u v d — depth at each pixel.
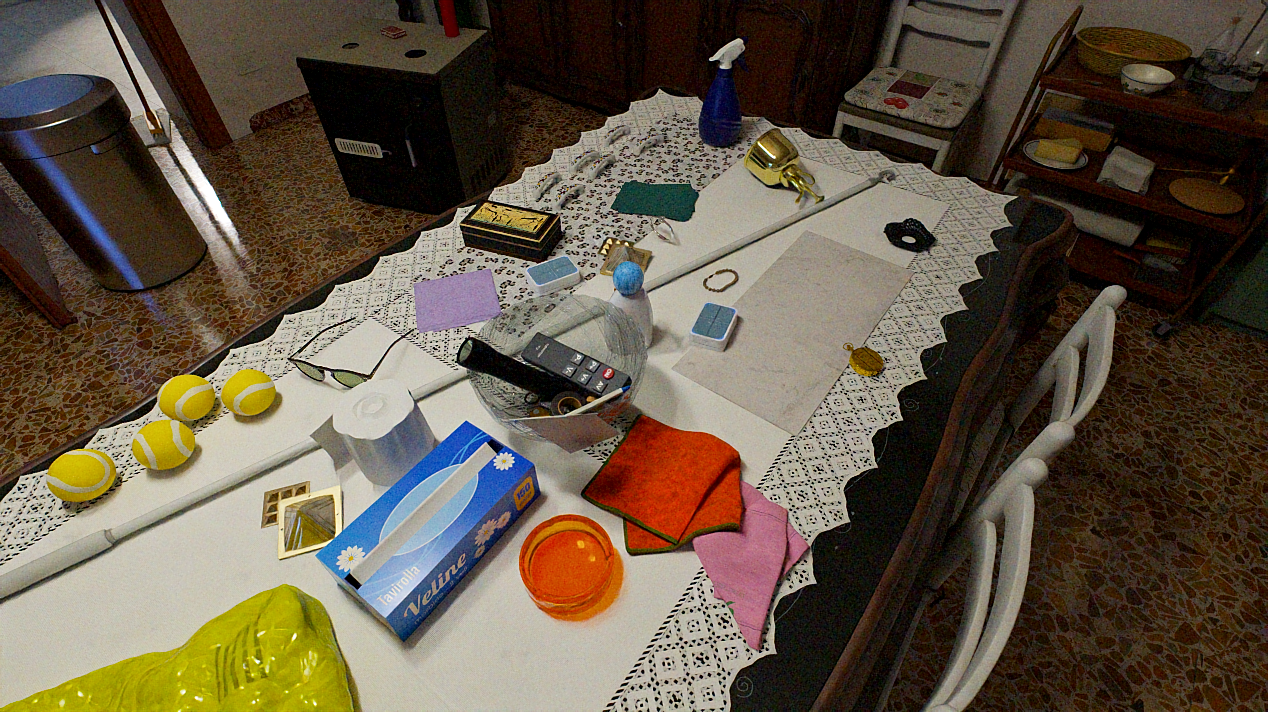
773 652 0.691
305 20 3.171
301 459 0.872
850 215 1.265
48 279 2.286
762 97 2.598
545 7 3.006
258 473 0.849
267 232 2.604
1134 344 2.118
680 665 0.682
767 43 2.451
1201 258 2.364
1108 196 1.977
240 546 0.783
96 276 2.316
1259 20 1.775
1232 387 1.985
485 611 0.725
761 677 0.675
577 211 1.282
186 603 0.735
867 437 0.888
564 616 0.720
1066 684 1.399
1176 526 1.659
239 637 0.633
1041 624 1.489
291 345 1.026
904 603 0.837
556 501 0.823
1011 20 2.302
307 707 0.597
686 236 1.221
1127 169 1.992
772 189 1.333
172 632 0.712
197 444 0.891
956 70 2.505
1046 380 1.224
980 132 2.584
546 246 1.160
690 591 0.739
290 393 0.954
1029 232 1.221
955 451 0.896
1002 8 2.223
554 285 1.097
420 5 3.627
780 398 0.935
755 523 0.778
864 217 1.259
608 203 1.300
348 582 0.678
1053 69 1.972
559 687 0.669
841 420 0.909
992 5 2.245
